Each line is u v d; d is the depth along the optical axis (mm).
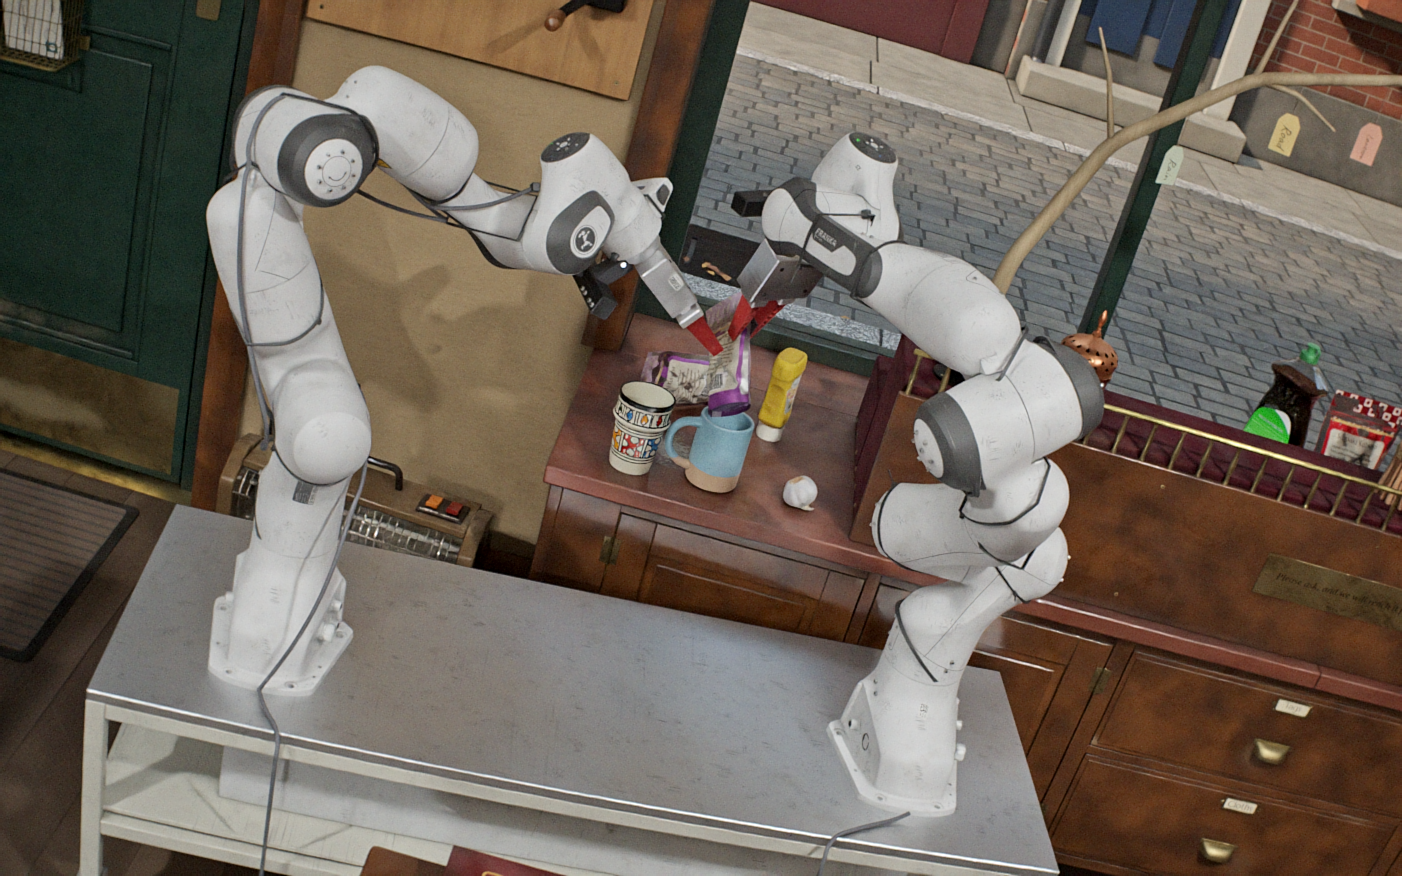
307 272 1801
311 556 1974
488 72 2570
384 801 2028
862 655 2377
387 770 1912
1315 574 2353
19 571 2632
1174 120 2162
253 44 2565
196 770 2049
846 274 1878
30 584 2611
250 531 2231
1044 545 2016
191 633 1995
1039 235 2244
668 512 2363
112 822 1942
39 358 2902
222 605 2052
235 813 2002
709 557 2411
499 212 2064
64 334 2882
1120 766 2519
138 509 2907
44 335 2883
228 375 2813
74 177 2748
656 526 2397
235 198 1733
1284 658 2414
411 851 2036
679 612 2350
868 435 2530
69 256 2815
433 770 1912
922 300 1792
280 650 1940
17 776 2221
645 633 2280
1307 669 2401
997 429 1716
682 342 2858
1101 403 1753
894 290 1837
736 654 2294
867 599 2421
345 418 1829
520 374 2795
